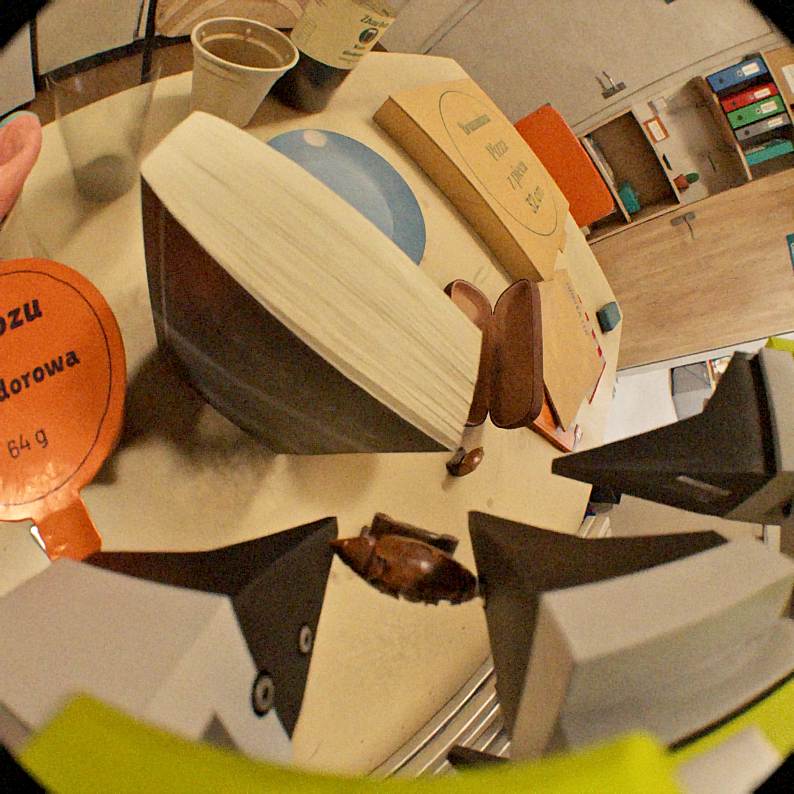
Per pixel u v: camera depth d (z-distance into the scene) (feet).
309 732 0.645
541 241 1.499
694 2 1.712
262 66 0.689
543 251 1.487
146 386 0.611
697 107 3.100
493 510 1.186
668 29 2.394
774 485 0.166
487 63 4.566
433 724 0.844
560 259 1.954
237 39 0.587
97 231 0.554
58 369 0.279
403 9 4.195
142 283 0.622
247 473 0.719
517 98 4.875
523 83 4.581
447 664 0.955
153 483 0.591
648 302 5.832
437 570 0.241
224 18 0.498
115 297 0.581
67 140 0.477
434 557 0.249
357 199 1.015
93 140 0.526
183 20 0.911
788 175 2.504
